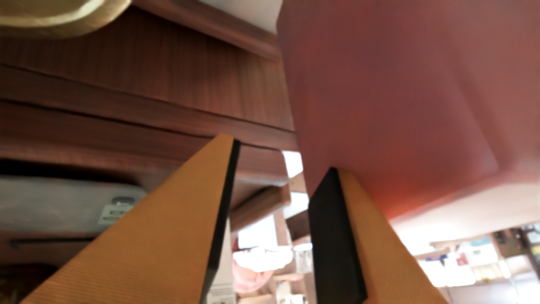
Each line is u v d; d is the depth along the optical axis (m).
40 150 0.135
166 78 0.195
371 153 0.074
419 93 0.058
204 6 0.198
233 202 0.331
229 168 0.057
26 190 0.189
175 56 0.208
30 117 0.137
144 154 0.162
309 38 0.113
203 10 0.195
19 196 0.196
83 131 0.149
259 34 0.221
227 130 0.204
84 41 0.172
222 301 0.230
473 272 3.132
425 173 0.056
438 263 3.457
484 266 3.060
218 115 0.206
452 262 3.340
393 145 0.066
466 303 2.944
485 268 3.049
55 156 0.139
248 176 0.198
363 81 0.077
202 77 0.214
